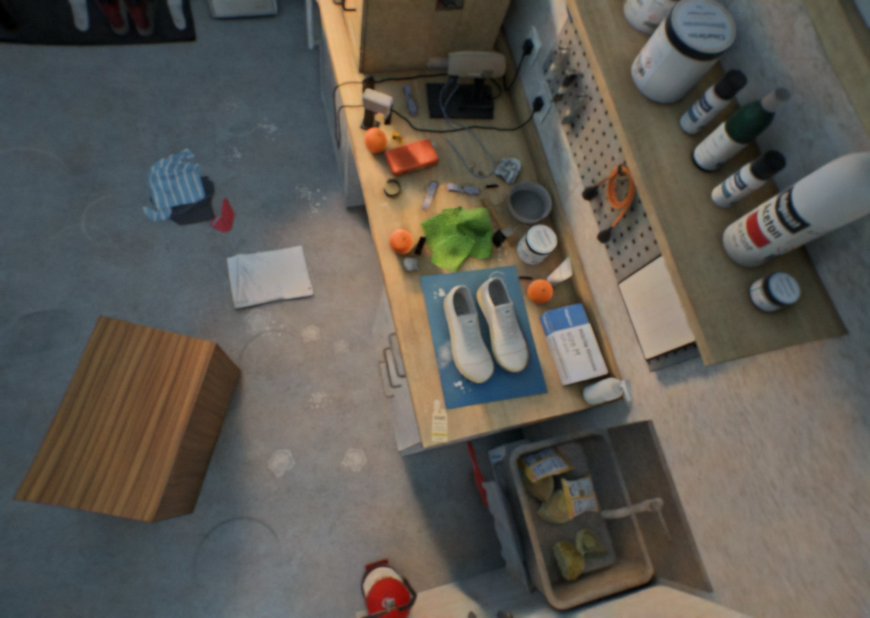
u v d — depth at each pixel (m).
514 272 1.687
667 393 1.379
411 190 1.721
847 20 0.576
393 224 1.674
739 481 1.193
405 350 1.555
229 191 2.566
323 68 2.476
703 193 0.942
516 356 1.538
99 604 1.993
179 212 2.478
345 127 2.135
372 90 1.638
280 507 2.181
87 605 1.988
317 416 2.312
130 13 2.627
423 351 1.563
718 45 0.882
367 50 1.727
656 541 1.521
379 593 1.679
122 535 2.066
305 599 2.097
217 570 2.079
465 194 1.749
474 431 1.515
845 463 0.955
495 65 1.669
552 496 1.719
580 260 1.660
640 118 0.971
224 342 2.346
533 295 1.623
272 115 2.729
